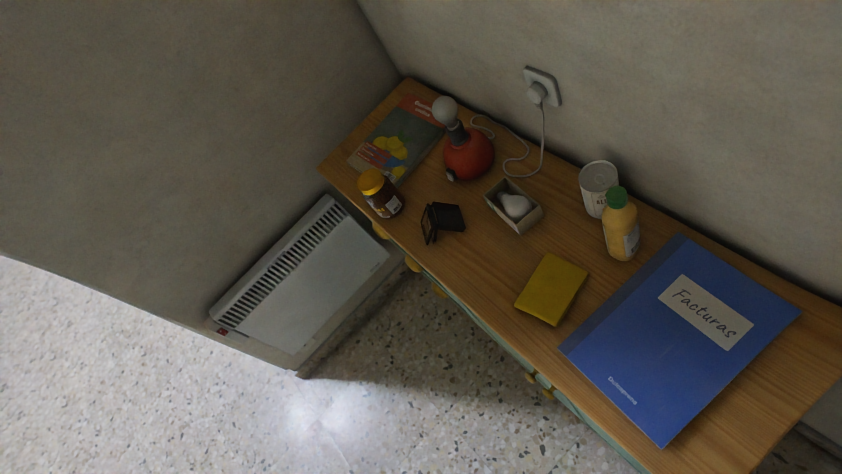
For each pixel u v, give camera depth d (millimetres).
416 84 1489
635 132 876
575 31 782
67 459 2490
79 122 1131
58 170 1156
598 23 727
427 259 1167
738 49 581
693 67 654
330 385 2091
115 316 2893
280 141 1482
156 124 1237
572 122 1017
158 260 1438
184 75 1217
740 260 892
